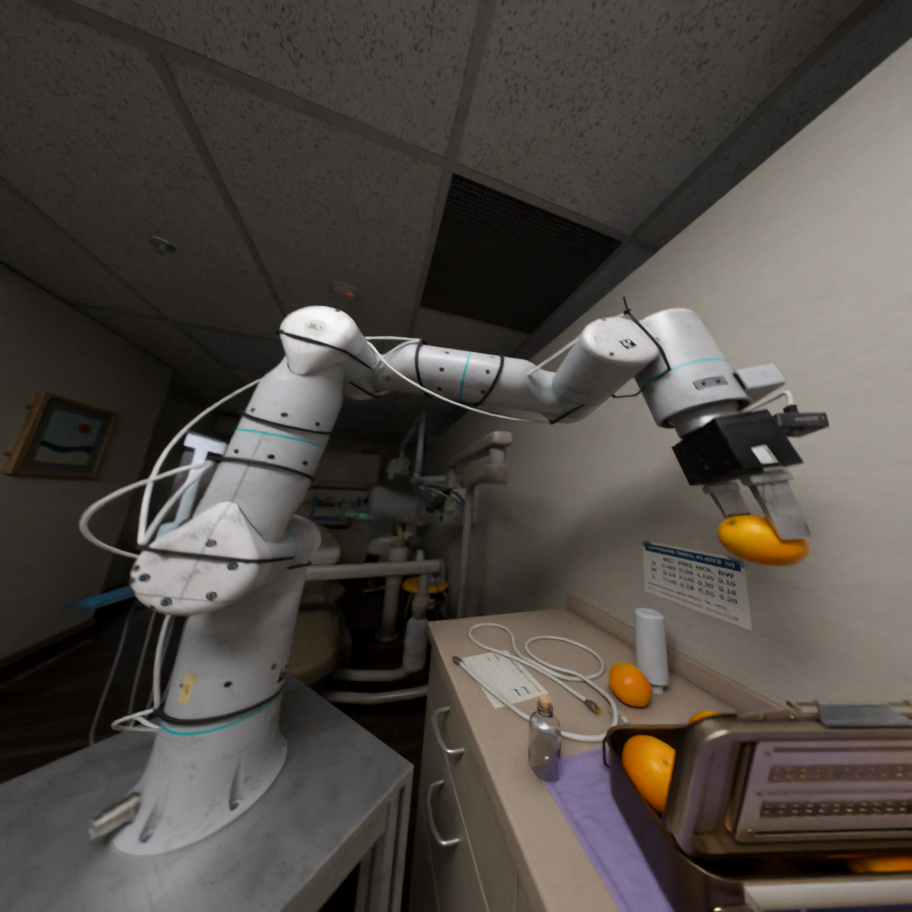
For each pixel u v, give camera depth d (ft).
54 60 1.924
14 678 4.536
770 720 0.744
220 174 2.589
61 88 2.060
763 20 1.654
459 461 3.757
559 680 1.702
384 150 2.357
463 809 1.434
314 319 1.198
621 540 2.442
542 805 1.023
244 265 3.642
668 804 0.763
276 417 1.135
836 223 1.469
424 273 3.643
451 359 1.422
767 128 2.124
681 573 1.942
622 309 2.796
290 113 2.148
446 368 1.419
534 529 3.738
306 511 7.060
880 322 1.291
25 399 4.228
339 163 2.463
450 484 4.515
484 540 5.266
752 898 0.688
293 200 2.796
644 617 1.719
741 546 0.942
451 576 6.881
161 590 0.934
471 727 1.362
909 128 1.289
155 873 0.880
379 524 15.058
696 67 1.842
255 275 3.807
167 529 10.945
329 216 2.944
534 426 4.103
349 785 1.165
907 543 1.151
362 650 5.816
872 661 1.191
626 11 1.643
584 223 2.900
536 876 0.832
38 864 0.889
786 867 0.870
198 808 0.993
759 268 1.761
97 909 0.801
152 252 3.494
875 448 1.257
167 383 6.899
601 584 2.580
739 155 2.294
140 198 2.835
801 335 1.537
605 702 1.559
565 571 3.059
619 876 0.836
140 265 3.711
